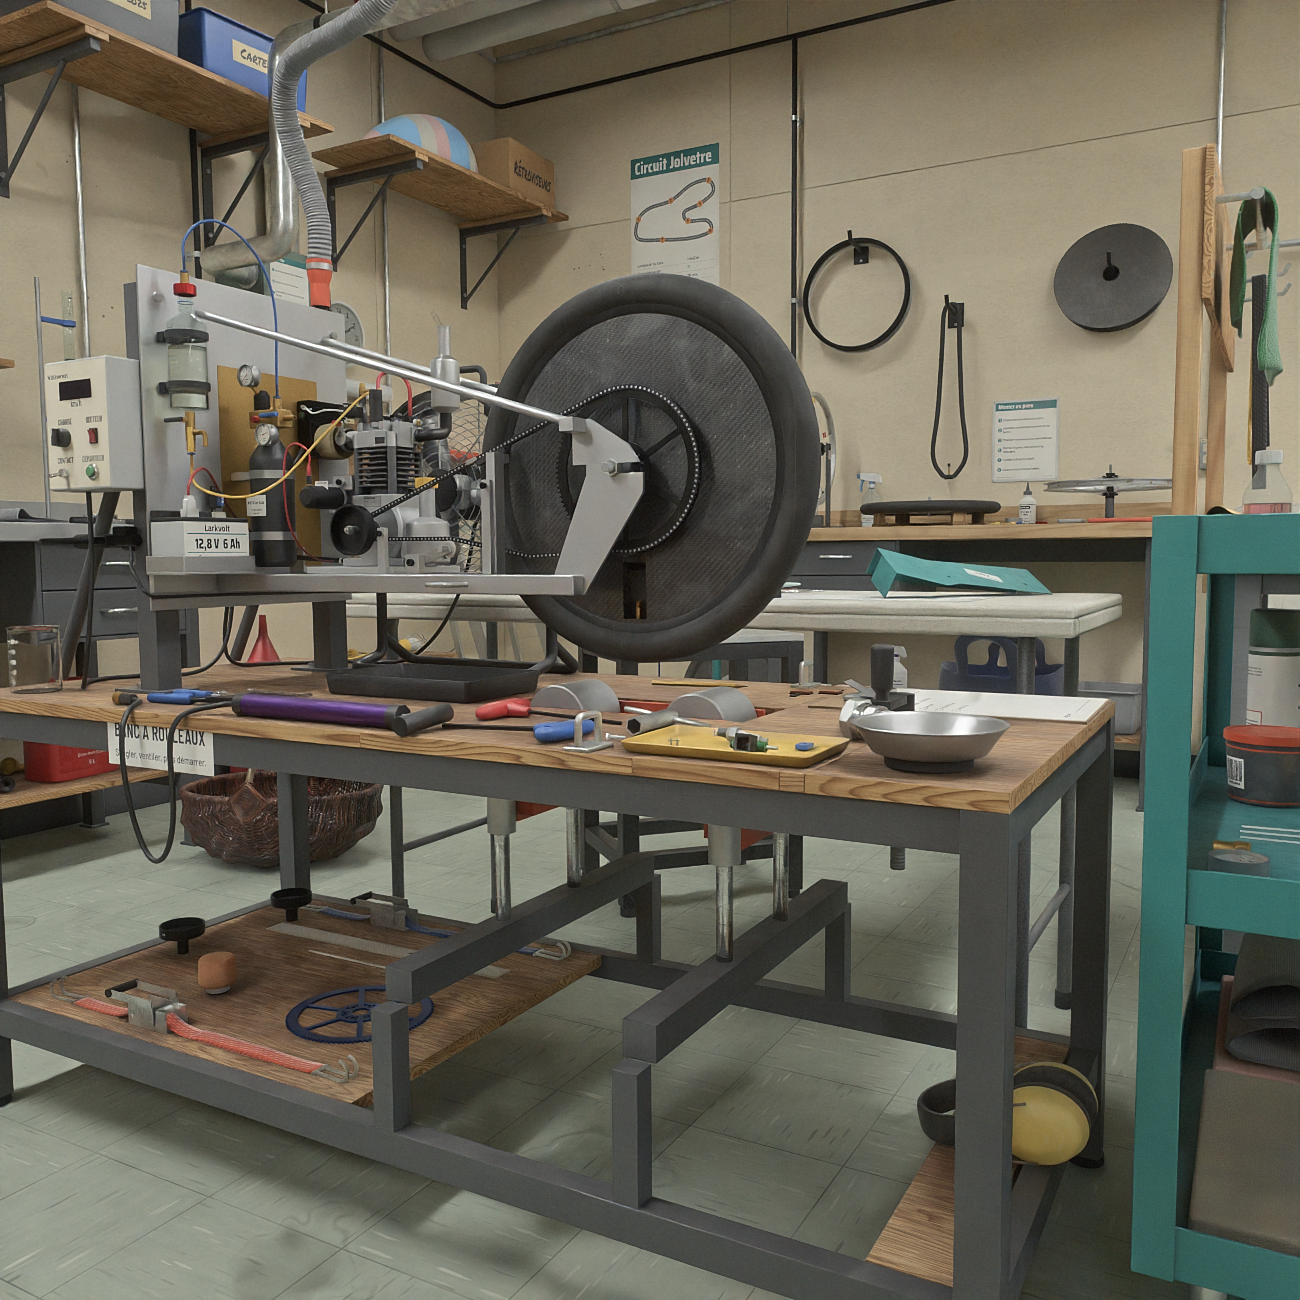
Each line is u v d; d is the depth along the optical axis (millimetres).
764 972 1401
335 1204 1448
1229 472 3892
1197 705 3994
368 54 4516
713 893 2757
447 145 4334
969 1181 975
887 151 4375
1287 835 1265
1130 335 4010
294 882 2213
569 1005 2080
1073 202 4068
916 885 2811
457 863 3041
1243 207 1810
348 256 4459
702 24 4706
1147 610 3534
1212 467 2491
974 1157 971
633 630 1456
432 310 4902
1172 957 985
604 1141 1598
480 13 4418
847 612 1732
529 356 1494
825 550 4009
